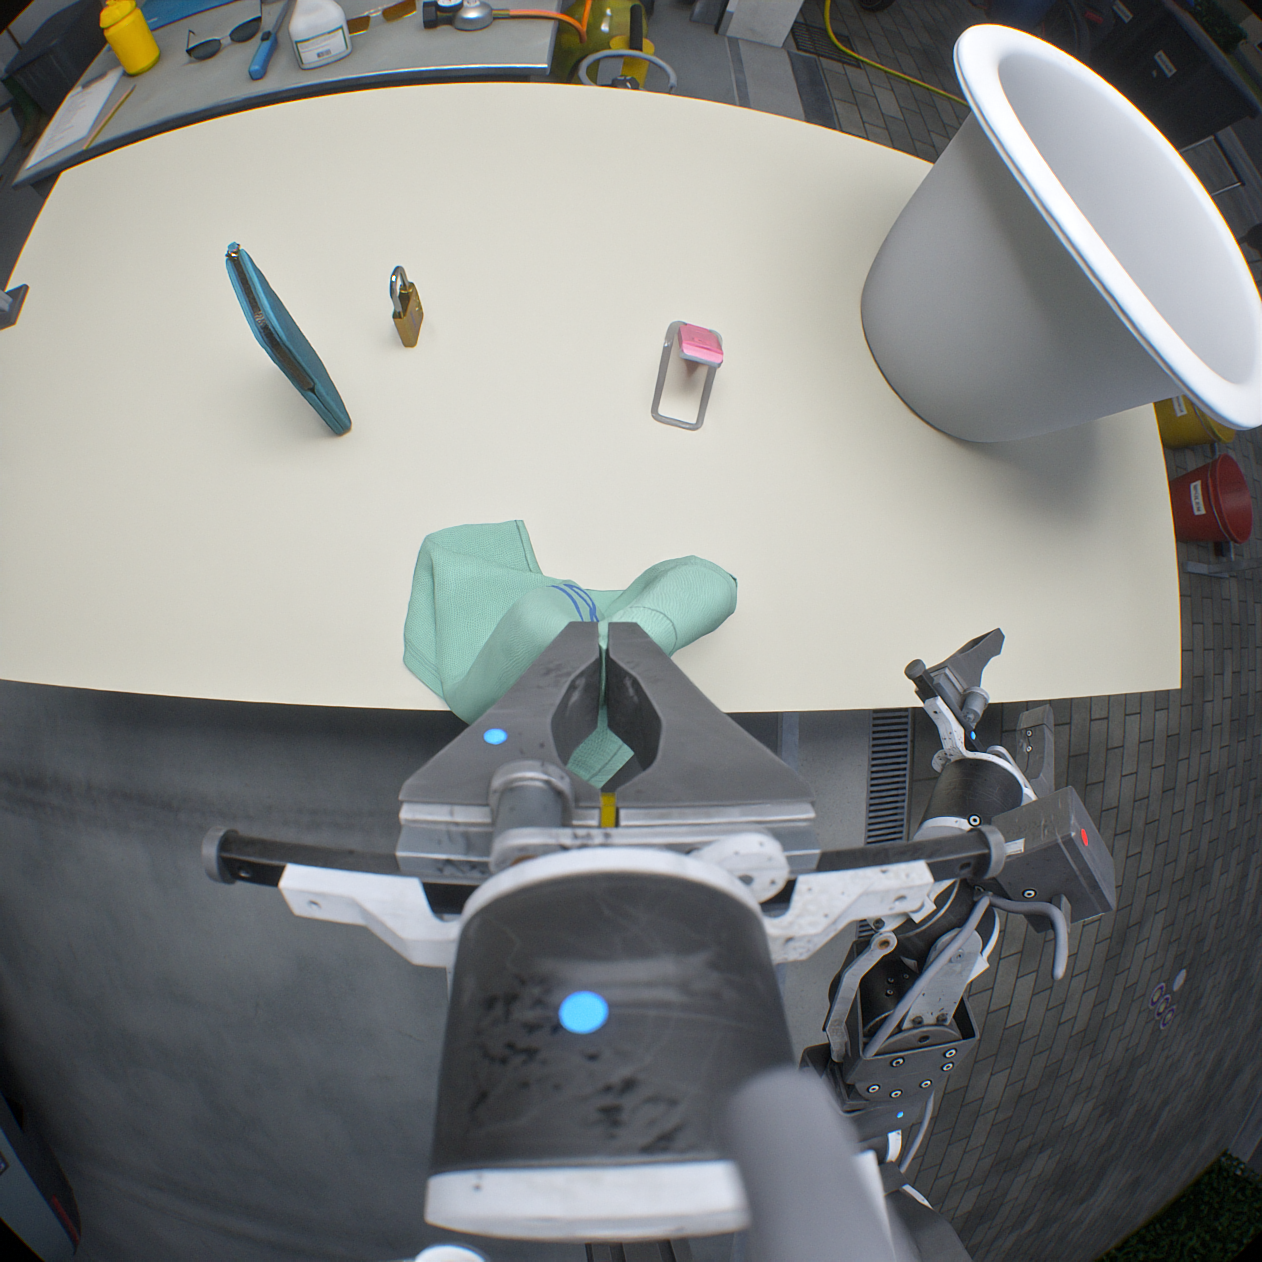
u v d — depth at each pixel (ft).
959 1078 4.468
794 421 1.830
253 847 0.351
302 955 3.648
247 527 1.549
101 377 1.457
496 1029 0.216
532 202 1.733
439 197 1.683
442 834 0.366
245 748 3.683
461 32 1.846
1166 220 1.145
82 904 3.291
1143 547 2.104
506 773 0.358
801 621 1.797
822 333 1.869
